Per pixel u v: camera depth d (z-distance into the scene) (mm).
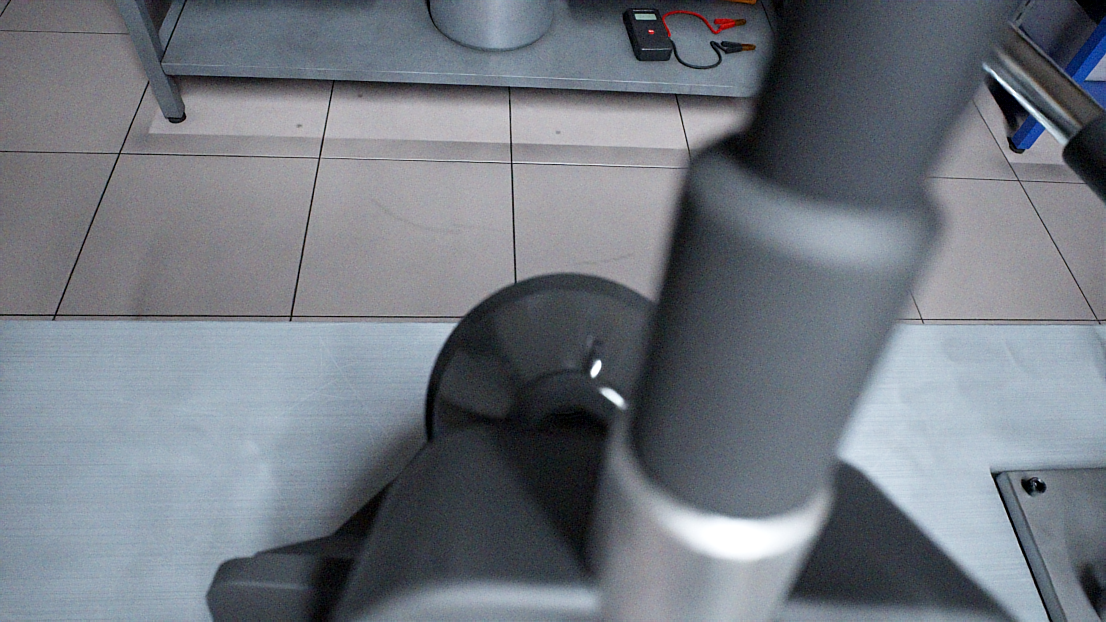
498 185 1709
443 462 56
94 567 314
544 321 107
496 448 58
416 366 388
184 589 313
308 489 344
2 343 370
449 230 1616
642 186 1756
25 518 322
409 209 1639
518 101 1886
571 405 87
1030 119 1915
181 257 1502
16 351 368
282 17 1716
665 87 1729
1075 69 1764
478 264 1571
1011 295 1680
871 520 52
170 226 1545
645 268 1612
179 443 350
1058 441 402
